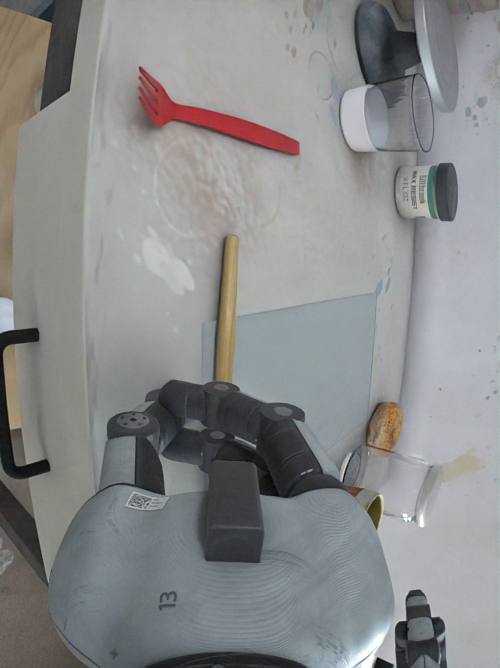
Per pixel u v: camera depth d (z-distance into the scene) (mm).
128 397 254
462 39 573
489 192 594
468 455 656
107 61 203
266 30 305
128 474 158
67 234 227
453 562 679
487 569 637
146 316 257
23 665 1011
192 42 247
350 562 111
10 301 660
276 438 183
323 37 376
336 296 460
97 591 96
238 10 275
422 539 718
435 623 325
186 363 291
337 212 439
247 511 101
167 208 258
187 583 91
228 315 300
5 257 728
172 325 276
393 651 766
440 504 693
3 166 691
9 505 514
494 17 530
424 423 705
